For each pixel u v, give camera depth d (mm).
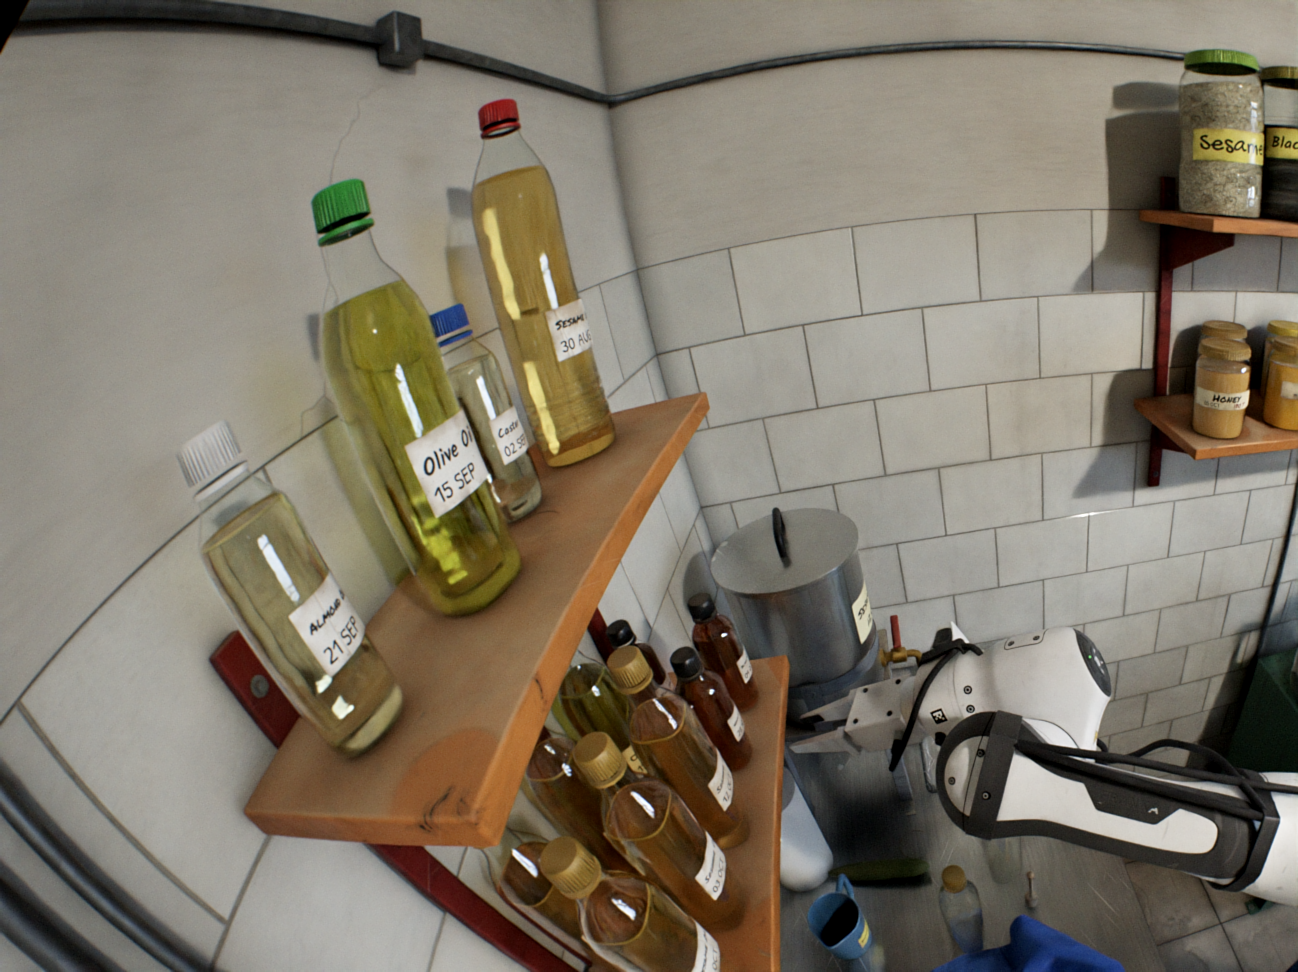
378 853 222
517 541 318
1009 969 757
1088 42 736
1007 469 1146
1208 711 1729
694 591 956
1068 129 817
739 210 790
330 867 183
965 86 752
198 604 130
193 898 86
